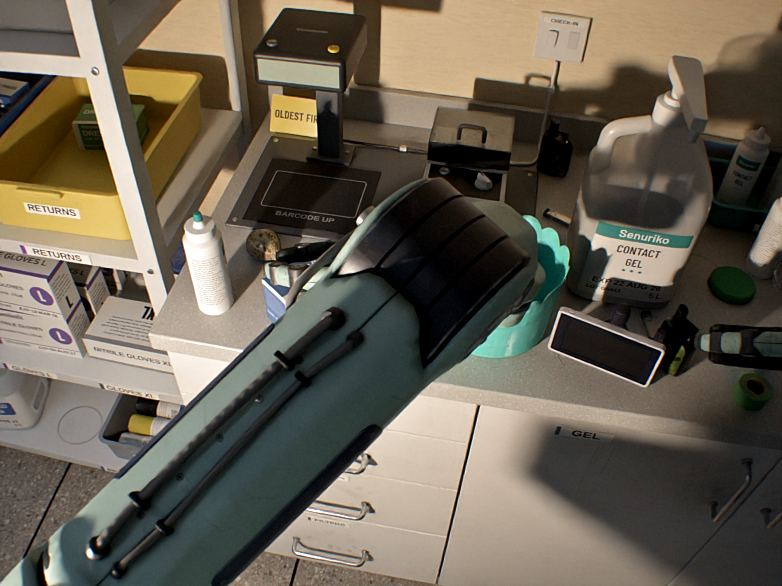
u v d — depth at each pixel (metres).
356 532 1.454
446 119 1.227
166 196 1.234
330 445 0.402
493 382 0.990
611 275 1.044
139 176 1.000
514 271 0.419
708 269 1.156
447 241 0.411
